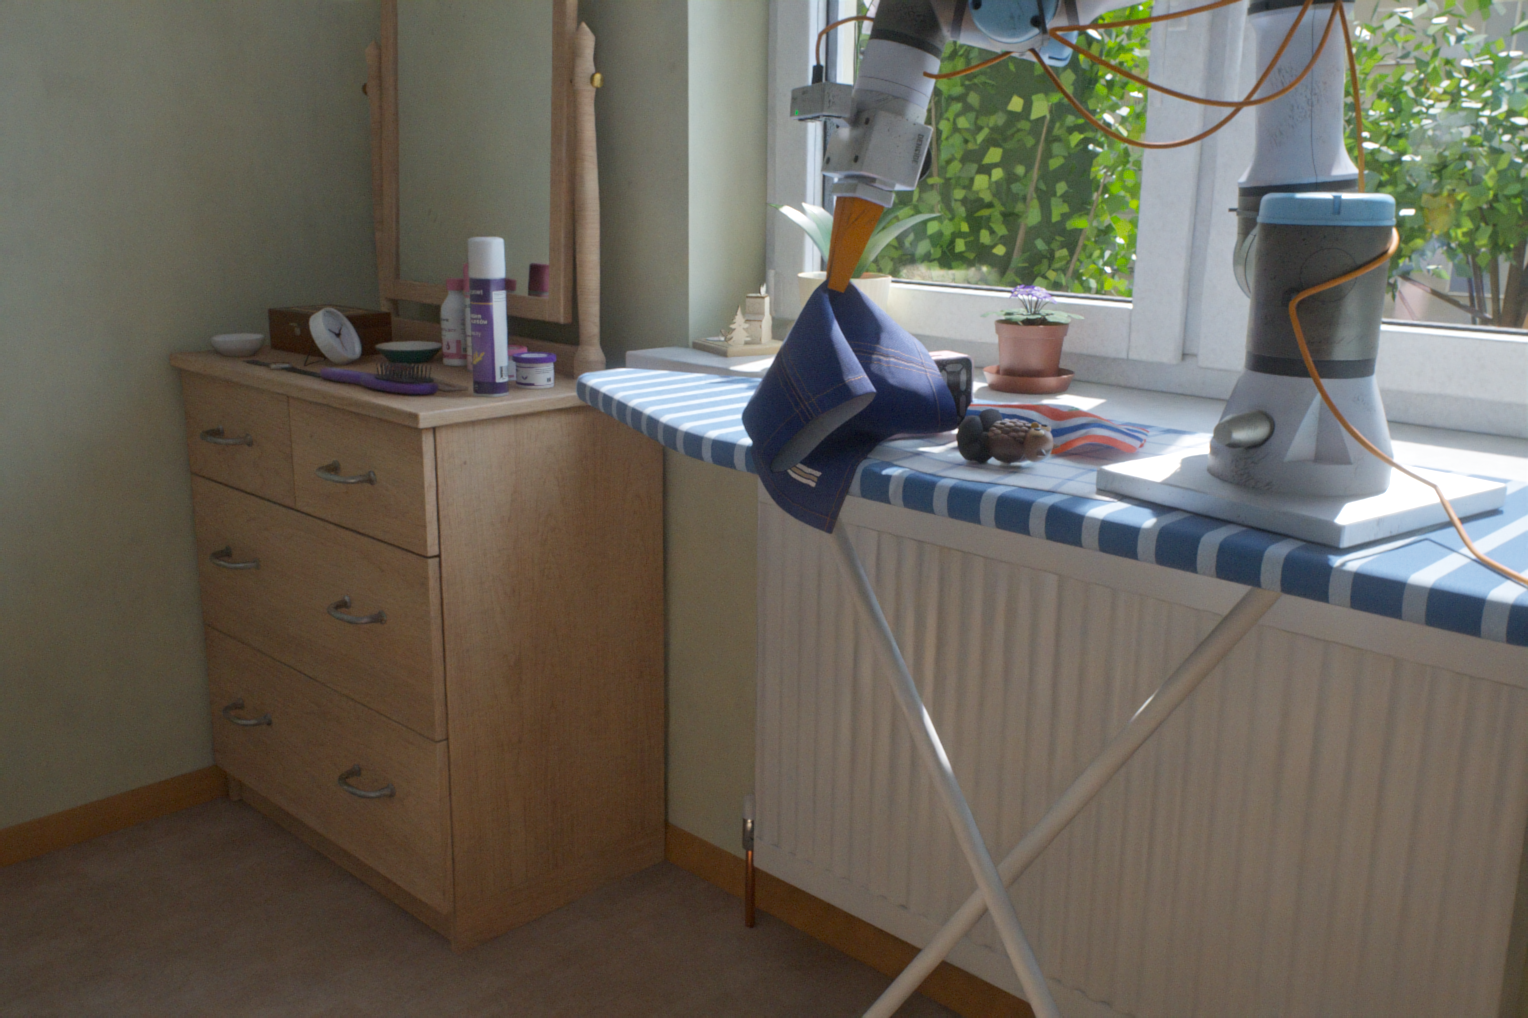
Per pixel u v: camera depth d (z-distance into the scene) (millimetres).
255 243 2387
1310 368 930
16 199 2113
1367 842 1374
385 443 1889
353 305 2537
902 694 1345
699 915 2132
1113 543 992
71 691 2299
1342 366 983
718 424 1320
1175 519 988
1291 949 1450
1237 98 1544
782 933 2086
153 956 2012
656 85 2036
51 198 2147
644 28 2033
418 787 1980
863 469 1149
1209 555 942
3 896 2171
